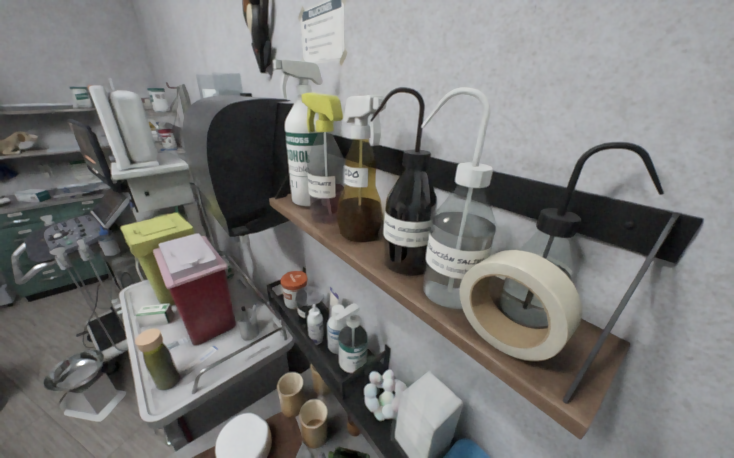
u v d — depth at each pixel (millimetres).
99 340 1947
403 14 408
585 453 372
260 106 677
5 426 1639
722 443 265
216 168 667
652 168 233
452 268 312
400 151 478
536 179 329
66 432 1614
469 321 308
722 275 237
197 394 834
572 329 237
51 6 2276
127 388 1851
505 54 319
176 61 1746
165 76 2233
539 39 291
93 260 2695
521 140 330
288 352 1509
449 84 382
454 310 339
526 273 243
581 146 288
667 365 281
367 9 457
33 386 1857
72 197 2469
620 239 280
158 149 2398
